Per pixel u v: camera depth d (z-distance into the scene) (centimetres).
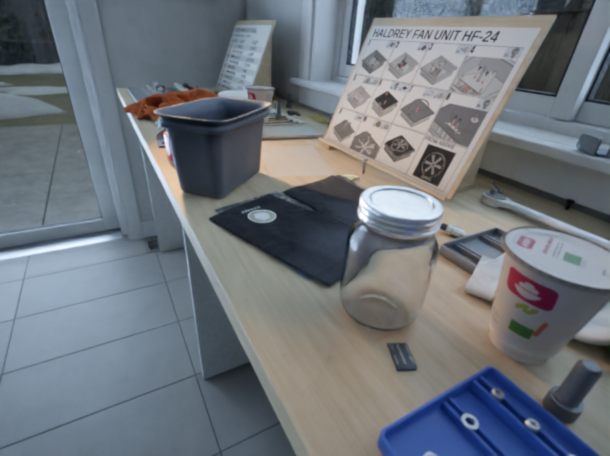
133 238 202.5
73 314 148.0
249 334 32.9
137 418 110.4
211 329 114.3
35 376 121.1
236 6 173.4
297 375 29.2
